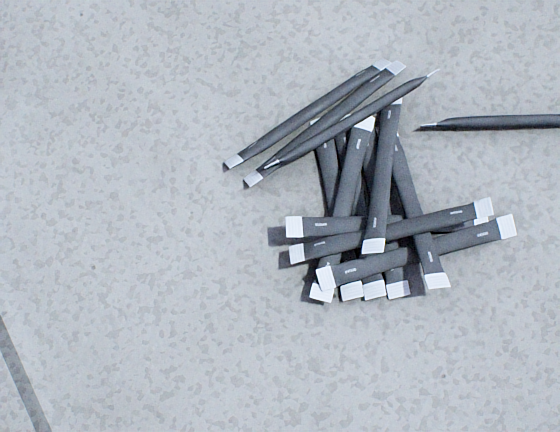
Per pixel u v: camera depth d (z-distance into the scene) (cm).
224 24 80.0
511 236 72.7
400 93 74.1
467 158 74.8
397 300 72.3
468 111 75.9
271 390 71.4
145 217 76.0
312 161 76.0
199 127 77.7
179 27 80.4
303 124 76.9
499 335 70.8
